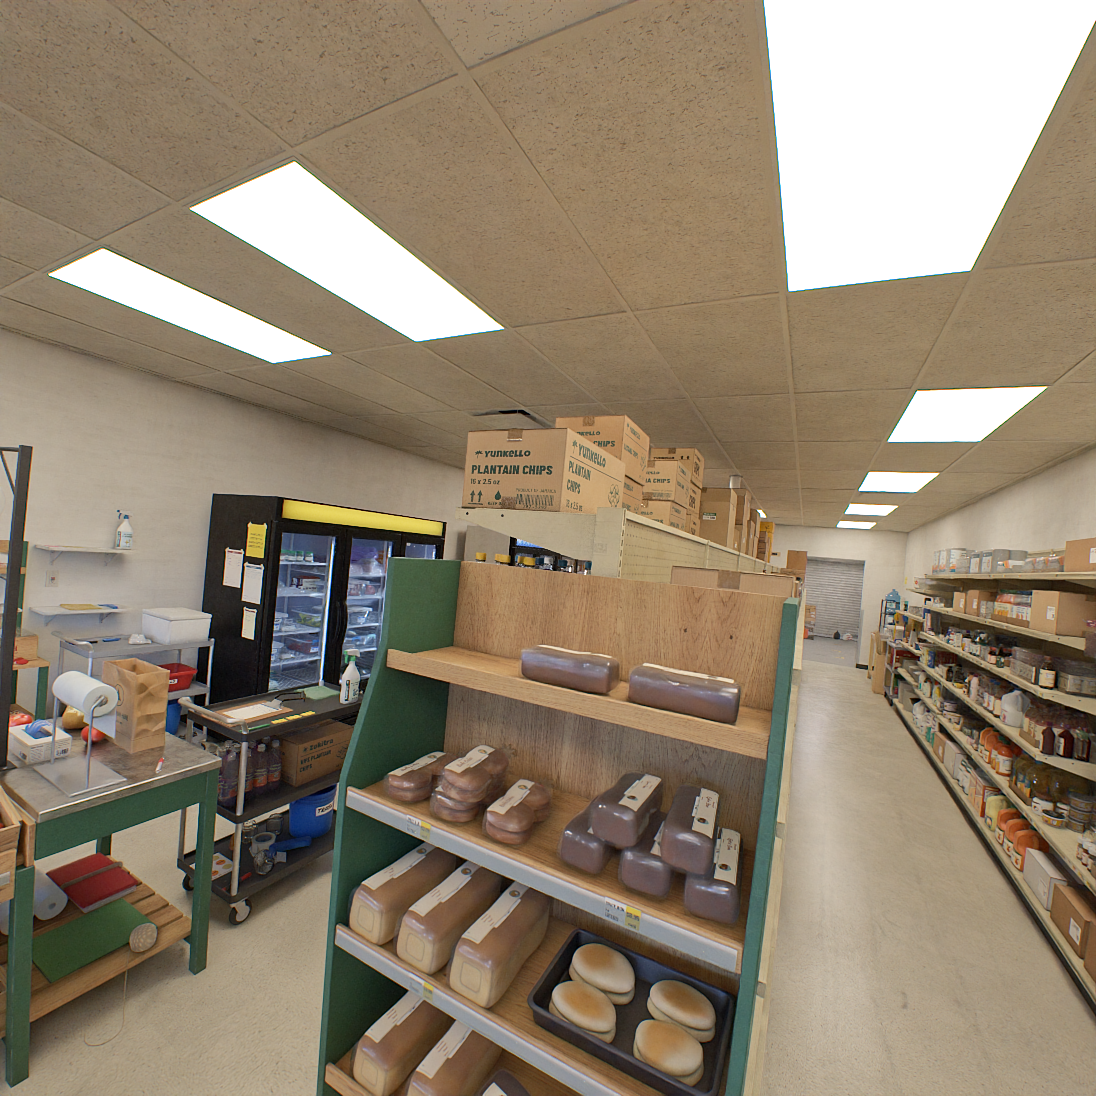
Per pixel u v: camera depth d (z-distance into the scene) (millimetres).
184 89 1239
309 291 2300
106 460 3635
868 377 2670
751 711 1047
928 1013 2014
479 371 3183
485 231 1748
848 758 4999
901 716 6716
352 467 5640
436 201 1611
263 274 2173
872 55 997
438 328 2570
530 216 1646
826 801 3982
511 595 1367
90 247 2030
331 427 5251
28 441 3240
